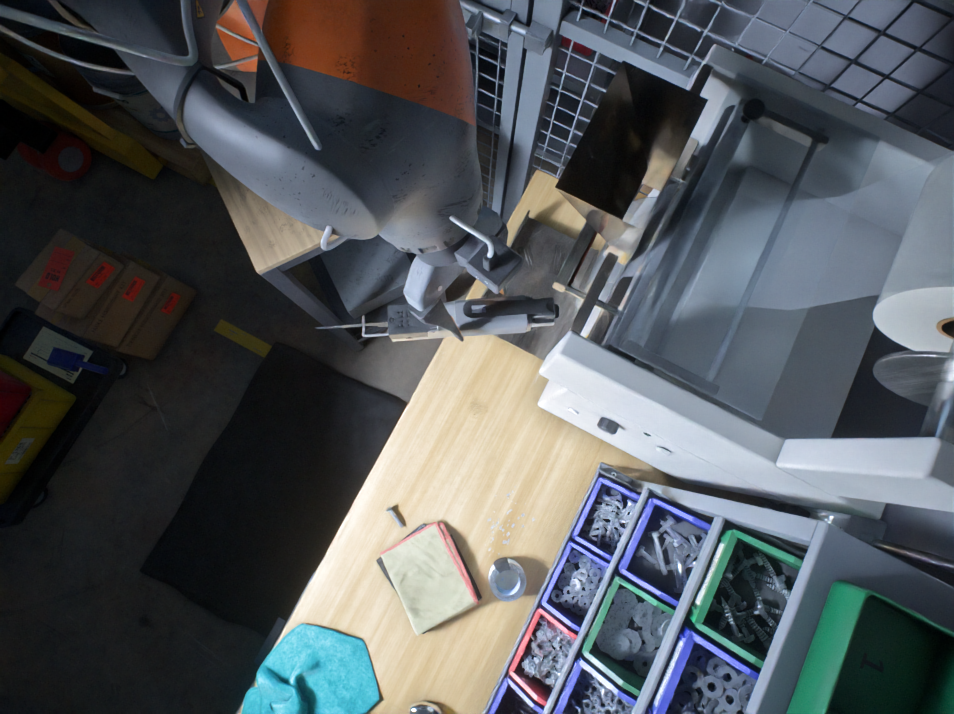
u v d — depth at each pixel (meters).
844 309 0.618
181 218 1.933
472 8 0.889
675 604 0.623
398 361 1.845
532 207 0.991
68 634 1.675
